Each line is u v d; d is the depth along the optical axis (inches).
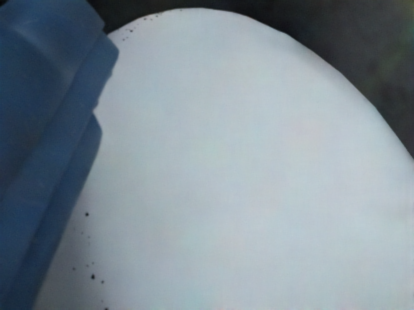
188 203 4.24
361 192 5.49
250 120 4.95
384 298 5.13
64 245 3.72
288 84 5.44
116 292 3.66
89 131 3.03
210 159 4.52
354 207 5.35
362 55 6.18
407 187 5.97
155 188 4.12
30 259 2.26
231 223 4.41
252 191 4.66
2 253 2.15
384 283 5.21
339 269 4.93
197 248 4.14
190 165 4.38
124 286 3.70
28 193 2.42
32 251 2.28
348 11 6.04
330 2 6.04
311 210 4.99
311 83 5.66
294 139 5.20
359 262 5.11
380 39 6.09
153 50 4.59
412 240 5.69
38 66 2.87
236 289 4.21
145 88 4.40
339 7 6.04
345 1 6.01
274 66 5.41
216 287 4.12
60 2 3.46
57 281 3.70
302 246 4.77
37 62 2.88
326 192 5.20
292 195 4.92
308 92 5.58
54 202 2.53
